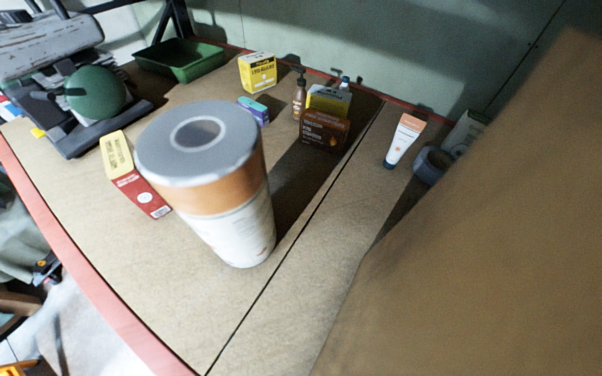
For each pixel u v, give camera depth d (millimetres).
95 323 991
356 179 537
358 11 700
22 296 905
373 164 575
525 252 62
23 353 838
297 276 382
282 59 1009
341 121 528
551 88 79
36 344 871
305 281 377
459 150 545
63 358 861
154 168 161
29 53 330
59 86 417
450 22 586
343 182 527
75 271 338
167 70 740
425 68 723
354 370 149
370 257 331
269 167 537
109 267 354
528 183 75
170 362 281
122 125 564
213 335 313
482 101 693
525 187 75
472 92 692
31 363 790
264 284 368
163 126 192
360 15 707
